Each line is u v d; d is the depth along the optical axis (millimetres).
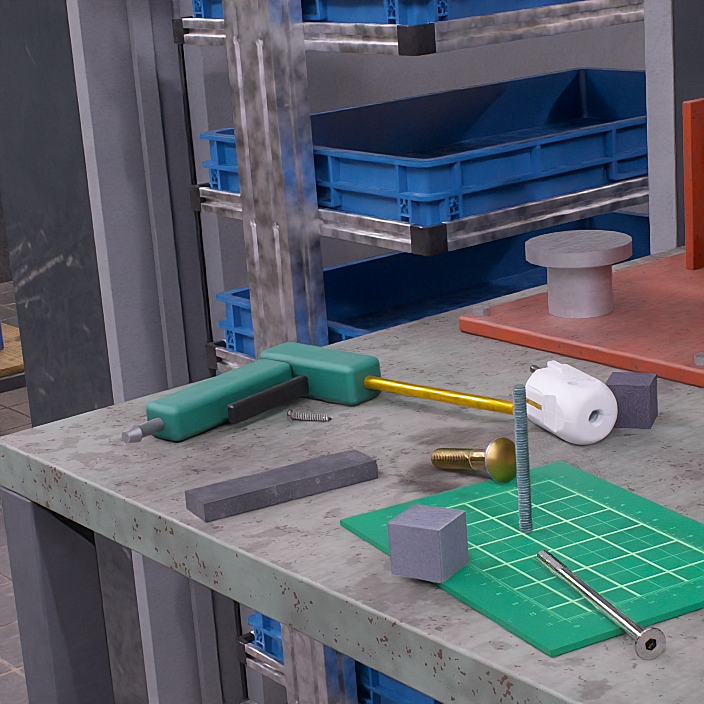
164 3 2200
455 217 1589
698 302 1140
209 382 1002
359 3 1587
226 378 1007
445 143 2061
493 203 1621
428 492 860
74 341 2340
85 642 1022
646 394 925
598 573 737
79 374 2351
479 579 740
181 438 966
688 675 647
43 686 1025
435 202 1576
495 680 669
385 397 1024
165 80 2220
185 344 2309
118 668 2462
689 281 1199
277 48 1619
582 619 693
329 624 756
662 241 1434
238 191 1830
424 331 1167
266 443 956
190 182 2271
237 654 2023
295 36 1629
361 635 737
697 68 1364
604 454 895
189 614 2390
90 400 2342
